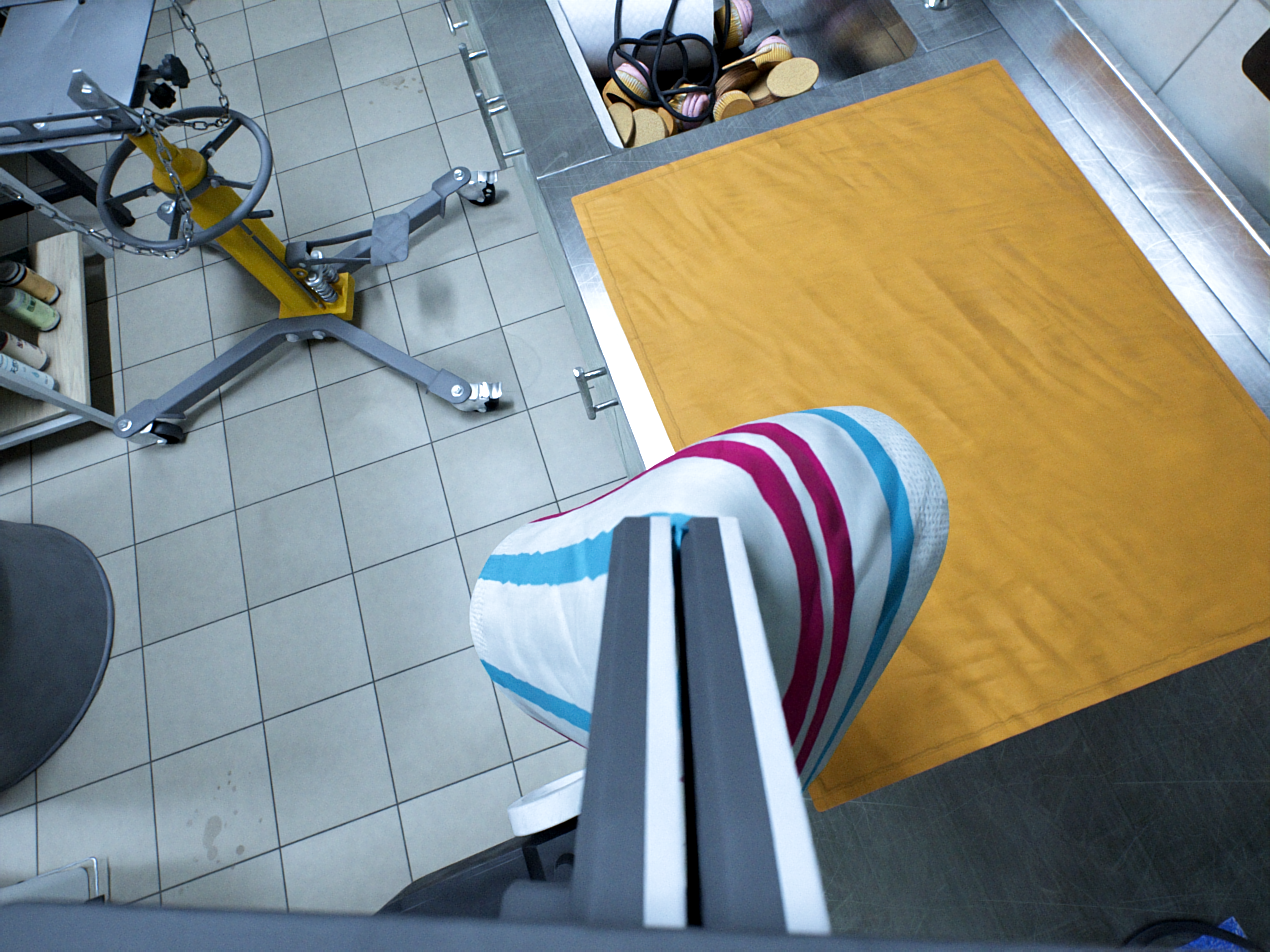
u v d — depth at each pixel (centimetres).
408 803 125.5
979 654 49.1
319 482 149.4
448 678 132.8
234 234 126.8
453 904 104.7
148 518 149.4
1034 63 67.5
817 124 67.2
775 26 99.4
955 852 45.0
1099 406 55.0
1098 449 53.7
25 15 97.6
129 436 145.3
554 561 19.5
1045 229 61.1
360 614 138.6
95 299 171.6
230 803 127.7
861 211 63.3
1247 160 54.0
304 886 121.9
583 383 70.7
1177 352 56.1
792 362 58.4
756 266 62.0
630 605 7.7
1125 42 60.4
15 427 146.4
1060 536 51.6
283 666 135.9
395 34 197.3
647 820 5.1
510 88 72.1
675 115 86.8
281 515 147.3
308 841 124.5
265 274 139.0
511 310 161.3
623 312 61.3
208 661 137.4
